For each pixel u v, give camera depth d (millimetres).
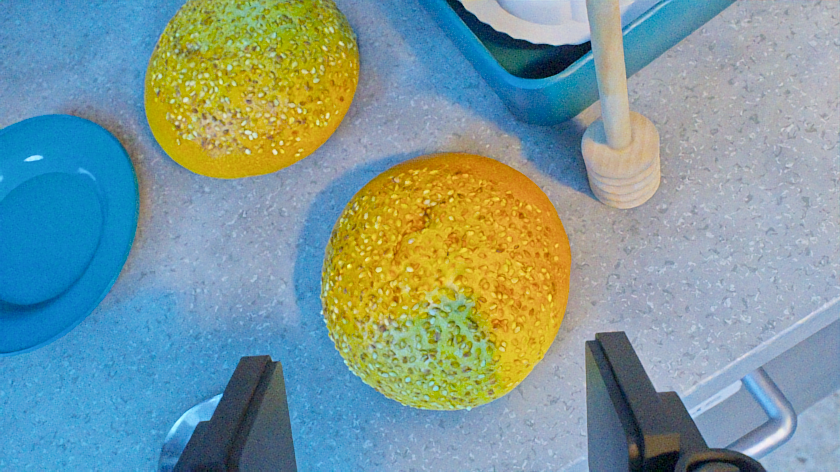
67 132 303
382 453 244
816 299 225
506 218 223
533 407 236
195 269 283
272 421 151
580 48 266
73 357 285
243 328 270
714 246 237
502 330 216
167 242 290
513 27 260
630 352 147
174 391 270
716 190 242
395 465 242
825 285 225
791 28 251
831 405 1038
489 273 216
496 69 241
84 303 277
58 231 298
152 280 286
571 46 267
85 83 325
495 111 270
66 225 298
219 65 262
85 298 277
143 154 305
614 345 150
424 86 281
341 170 279
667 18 239
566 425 232
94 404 277
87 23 335
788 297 227
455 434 240
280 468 154
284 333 266
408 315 218
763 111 246
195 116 265
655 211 245
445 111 276
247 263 278
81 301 277
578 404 233
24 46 340
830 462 1018
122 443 269
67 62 331
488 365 218
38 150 305
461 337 215
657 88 257
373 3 298
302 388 258
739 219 237
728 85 251
